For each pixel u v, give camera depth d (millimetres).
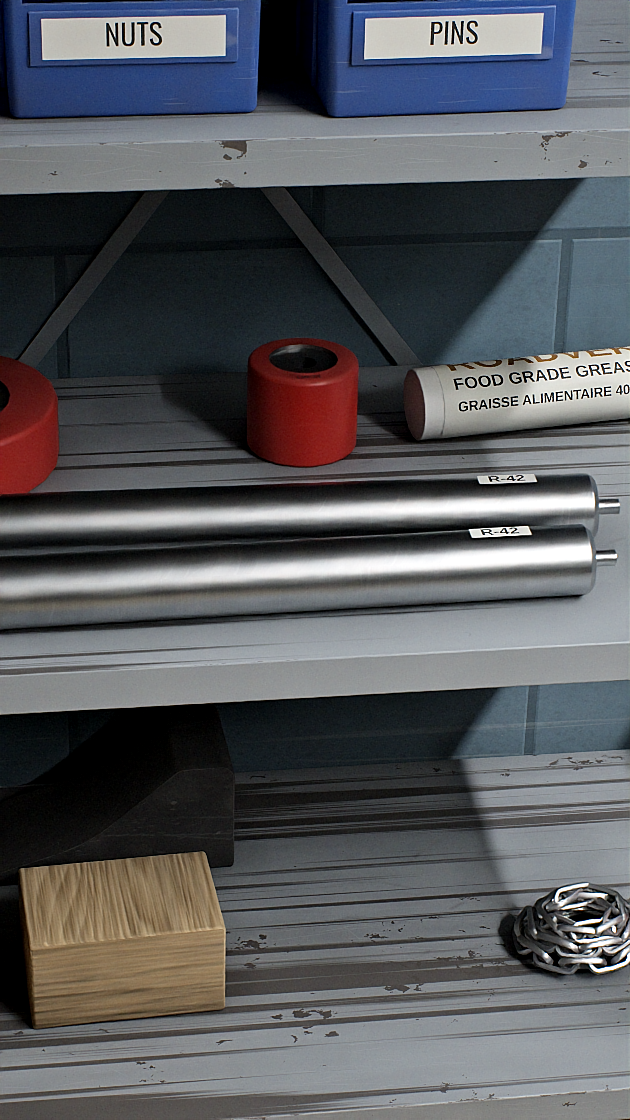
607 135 1476
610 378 1904
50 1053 1860
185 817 2032
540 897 2040
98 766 2098
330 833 2111
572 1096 1836
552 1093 1834
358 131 1462
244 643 1638
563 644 1646
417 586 1659
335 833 2111
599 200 1991
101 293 1972
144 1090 1827
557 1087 1839
